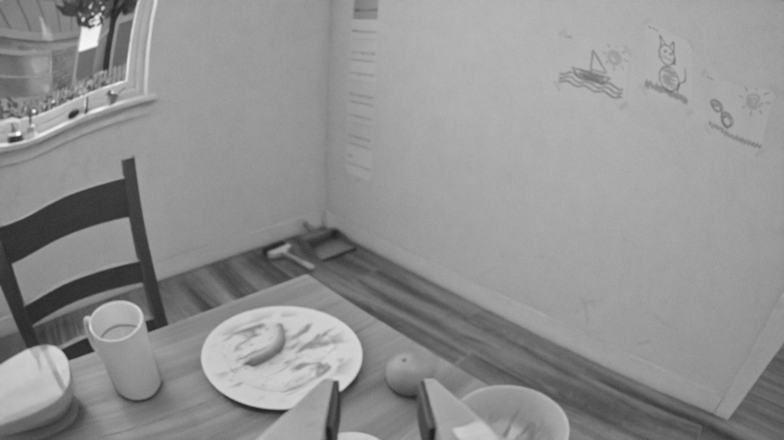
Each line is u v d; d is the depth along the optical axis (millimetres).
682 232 1305
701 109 1115
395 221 2323
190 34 1763
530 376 1611
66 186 1514
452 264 2125
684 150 1228
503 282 1942
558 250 1712
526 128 1680
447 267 2152
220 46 1907
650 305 1457
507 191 1817
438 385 145
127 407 415
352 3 2137
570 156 1578
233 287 2070
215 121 2040
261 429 438
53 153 1385
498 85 1713
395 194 2274
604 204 1525
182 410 441
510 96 1690
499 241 1906
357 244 2557
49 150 1355
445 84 1892
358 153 2389
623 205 1469
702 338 1273
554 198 1672
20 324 517
